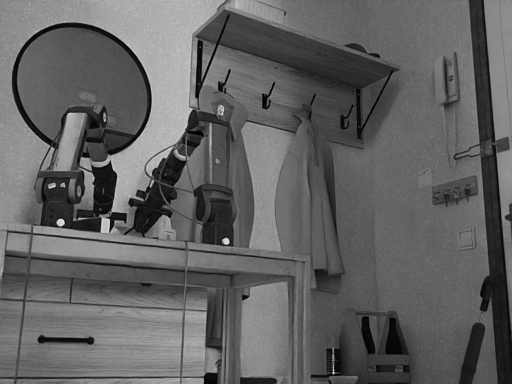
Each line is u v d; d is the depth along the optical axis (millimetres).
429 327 2532
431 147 2672
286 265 1517
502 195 2336
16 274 1625
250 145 2614
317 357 2576
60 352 1644
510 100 2371
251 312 2451
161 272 1724
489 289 2217
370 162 2971
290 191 2651
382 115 2965
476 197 2435
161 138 2395
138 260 1335
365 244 2846
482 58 2499
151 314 1801
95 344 1698
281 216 2619
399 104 2879
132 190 2287
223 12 2366
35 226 1242
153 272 1713
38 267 1566
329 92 2893
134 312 1775
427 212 2635
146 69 2422
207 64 2557
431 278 2562
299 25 2905
